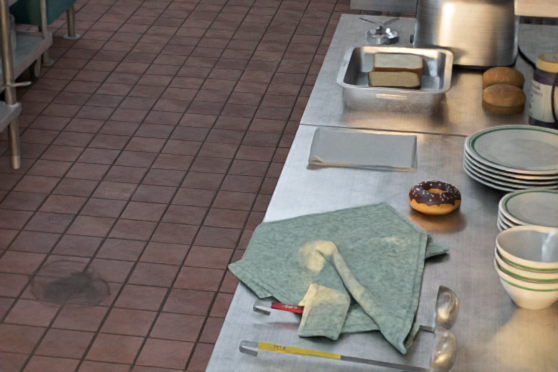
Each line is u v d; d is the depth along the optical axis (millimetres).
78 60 5949
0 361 3519
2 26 4513
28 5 5742
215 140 5052
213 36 6328
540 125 2755
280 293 2065
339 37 3387
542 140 2584
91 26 6461
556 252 2080
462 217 2362
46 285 3926
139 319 3741
